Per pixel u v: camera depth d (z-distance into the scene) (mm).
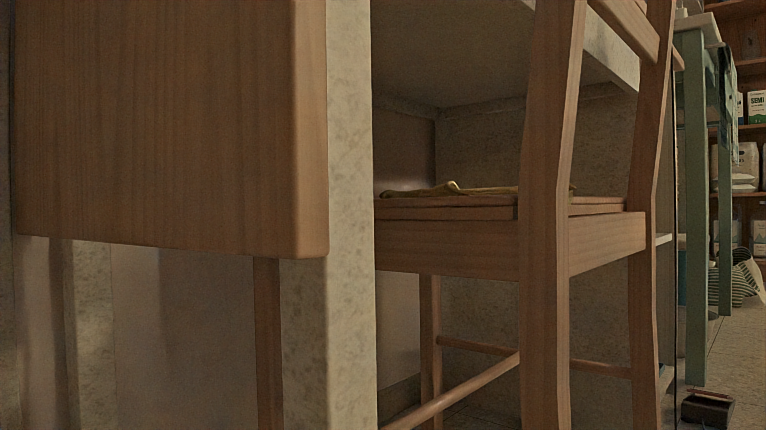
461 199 433
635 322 679
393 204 482
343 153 274
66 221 404
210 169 254
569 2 368
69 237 401
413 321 1100
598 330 907
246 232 234
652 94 659
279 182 217
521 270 399
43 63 442
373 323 293
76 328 525
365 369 287
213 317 716
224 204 246
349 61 278
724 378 1193
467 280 1087
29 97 473
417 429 975
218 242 251
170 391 663
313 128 219
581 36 384
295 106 212
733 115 1171
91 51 361
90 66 363
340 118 272
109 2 339
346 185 276
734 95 1216
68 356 543
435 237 458
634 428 681
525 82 856
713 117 1753
